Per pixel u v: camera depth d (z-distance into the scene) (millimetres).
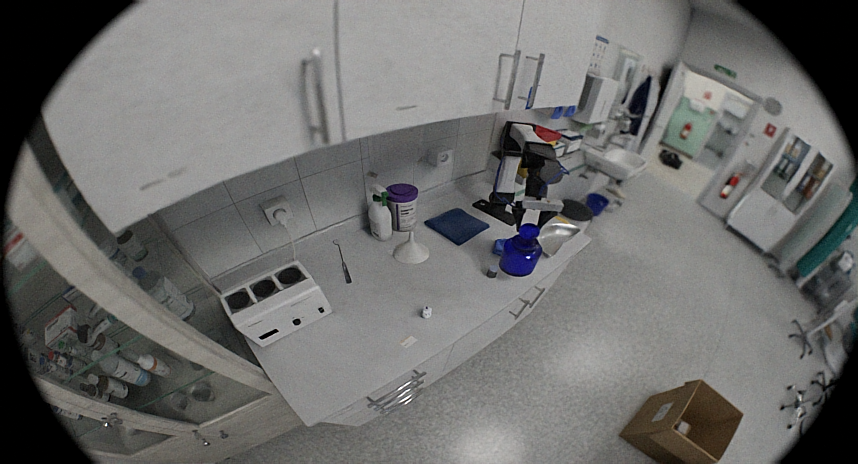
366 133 462
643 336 1692
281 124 353
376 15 290
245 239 789
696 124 4156
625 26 1098
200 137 284
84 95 121
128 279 278
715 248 2480
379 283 902
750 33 1056
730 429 768
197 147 291
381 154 906
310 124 384
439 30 367
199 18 156
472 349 1293
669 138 4852
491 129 1156
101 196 221
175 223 590
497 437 1225
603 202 2663
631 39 1248
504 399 1398
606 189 3124
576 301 1918
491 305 862
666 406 1062
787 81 1132
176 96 220
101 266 220
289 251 925
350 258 972
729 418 862
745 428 975
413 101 467
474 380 1485
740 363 1423
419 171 1083
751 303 1884
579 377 1490
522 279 942
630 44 1289
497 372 1525
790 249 2000
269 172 698
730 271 2213
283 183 753
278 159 393
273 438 1112
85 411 222
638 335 1700
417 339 766
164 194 297
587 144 1868
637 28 1181
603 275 2111
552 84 662
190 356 397
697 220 2868
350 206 990
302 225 908
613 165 1862
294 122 364
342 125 426
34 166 96
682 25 1552
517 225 799
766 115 1706
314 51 263
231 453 856
